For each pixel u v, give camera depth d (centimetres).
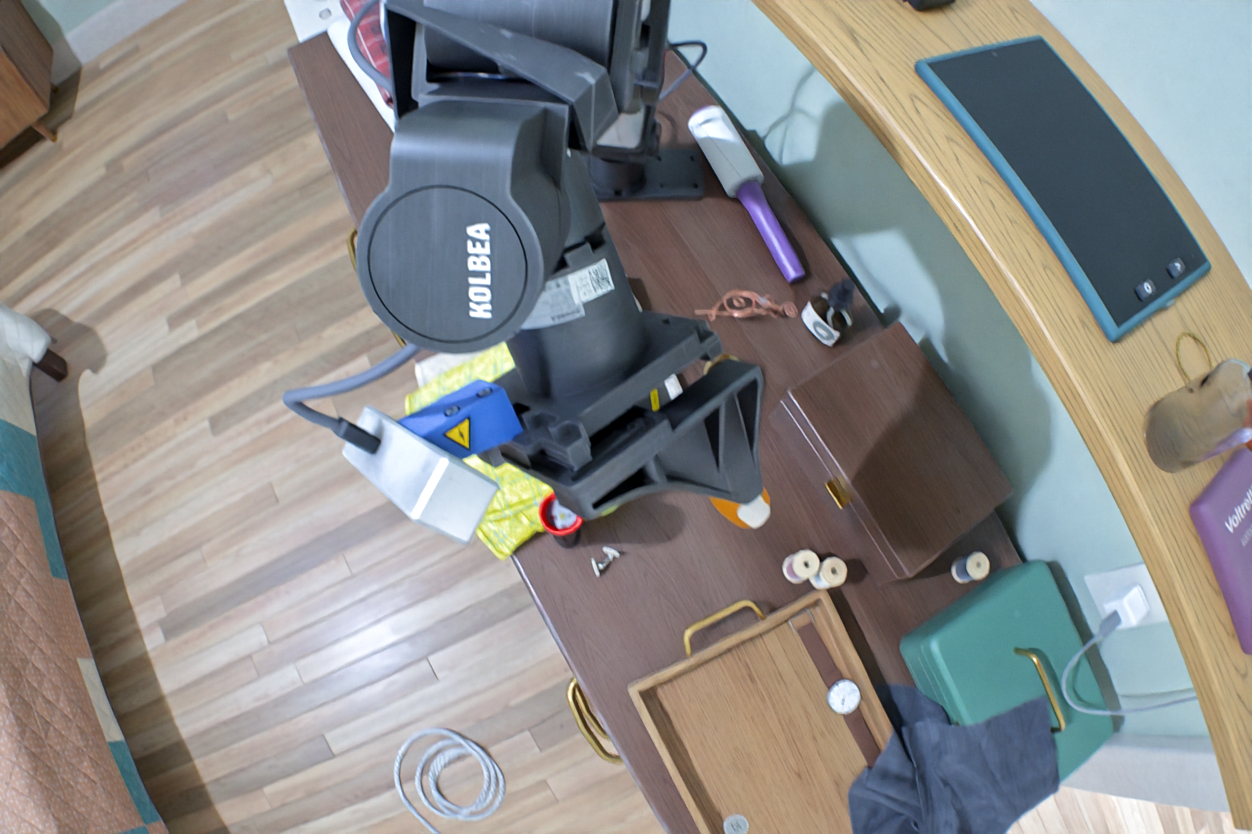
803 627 69.5
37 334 138.5
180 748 140.1
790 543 72.9
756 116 88.0
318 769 141.0
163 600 150.9
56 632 115.3
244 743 141.8
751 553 72.5
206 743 141.0
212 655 147.7
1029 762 57.3
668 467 32.2
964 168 35.0
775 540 73.0
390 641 150.7
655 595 71.2
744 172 80.6
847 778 64.9
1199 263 32.9
